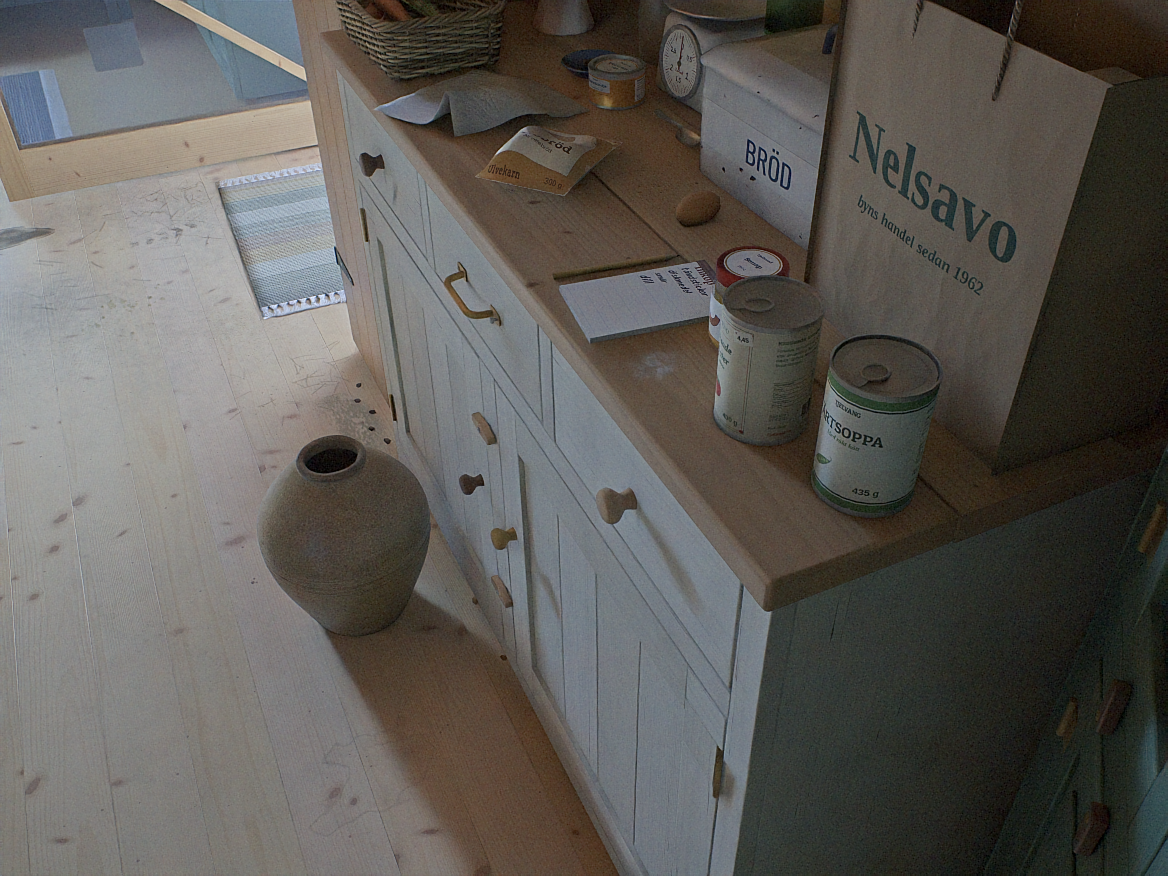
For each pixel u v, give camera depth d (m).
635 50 1.532
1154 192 0.688
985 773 1.122
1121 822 0.668
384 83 1.443
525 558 1.404
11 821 1.572
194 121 3.176
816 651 0.828
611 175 1.220
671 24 1.352
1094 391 0.806
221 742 1.674
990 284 0.762
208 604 1.897
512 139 1.174
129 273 2.792
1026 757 1.146
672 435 0.855
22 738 1.683
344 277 2.347
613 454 0.981
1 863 1.521
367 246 1.804
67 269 2.811
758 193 1.125
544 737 1.676
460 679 1.764
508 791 1.602
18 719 1.711
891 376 0.733
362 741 1.673
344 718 1.707
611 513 0.946
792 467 0.824
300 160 3.314
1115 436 0.849
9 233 2.967
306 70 2.072
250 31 3.250
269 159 3.322
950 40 0.737
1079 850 0.713
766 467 0.824
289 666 1.789
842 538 0.763
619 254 1.080
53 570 1.965
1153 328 0.789
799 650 0.816
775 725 0.869
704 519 0.796
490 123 1.309
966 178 0.754
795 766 0.926
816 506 0.789
